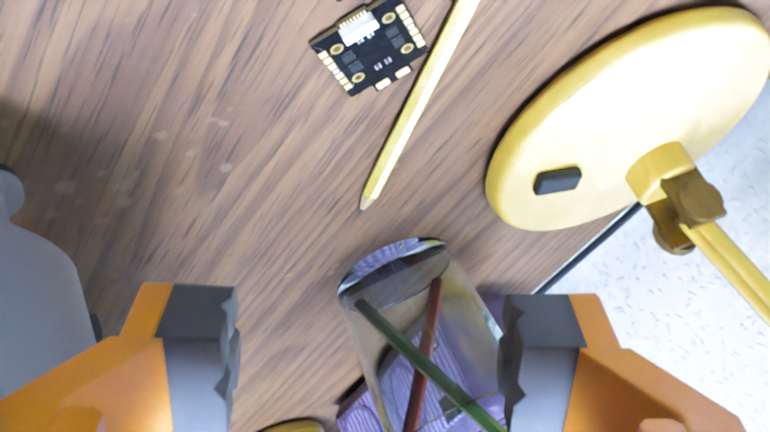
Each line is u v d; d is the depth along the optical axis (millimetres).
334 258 414
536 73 347
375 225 402
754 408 492
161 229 329
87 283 339
